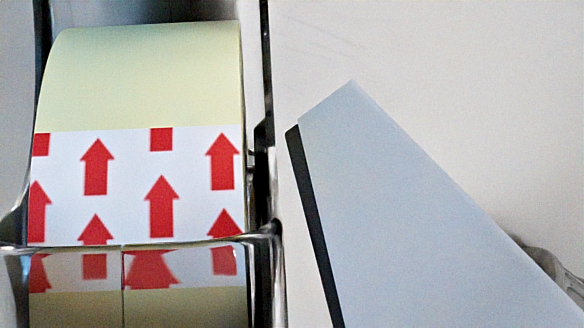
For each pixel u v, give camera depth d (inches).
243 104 4.85
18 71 6.06
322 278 3.37
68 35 4.51
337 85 6.07
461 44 5.92
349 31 5.90
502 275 2.75
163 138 3.90
